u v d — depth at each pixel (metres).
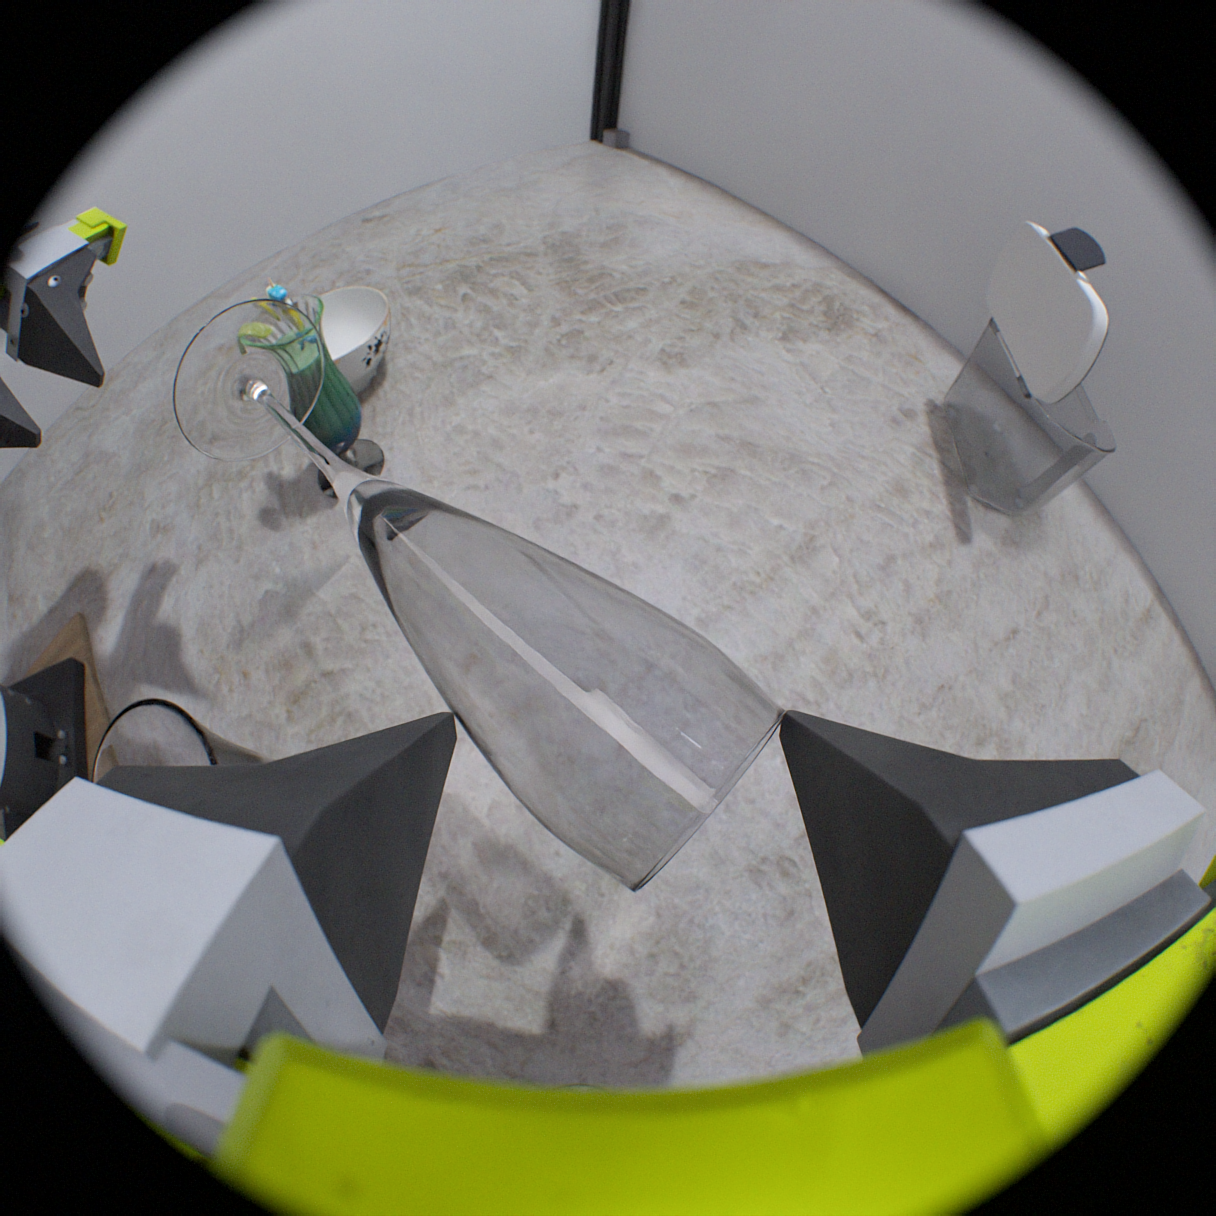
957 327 0.472
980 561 0.377
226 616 0.313
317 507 0.350
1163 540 0.371
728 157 0.535
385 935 0.061
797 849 0.288
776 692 0.325
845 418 0.420
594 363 0.418
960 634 0.351
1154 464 0.345
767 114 0.445
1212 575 0.321
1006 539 0.390
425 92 0.422
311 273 0.464
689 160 0.581
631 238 0.504
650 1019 0.244
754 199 0.560
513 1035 0.234
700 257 0.498
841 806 0.072
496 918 0.262
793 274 0.504
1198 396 0.258
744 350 0.440
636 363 0.422
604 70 0.506
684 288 0.471
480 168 0.575
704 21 0.374
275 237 0.466
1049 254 0.231
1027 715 0.329
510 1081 0.221
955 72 0.246
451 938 0.255
